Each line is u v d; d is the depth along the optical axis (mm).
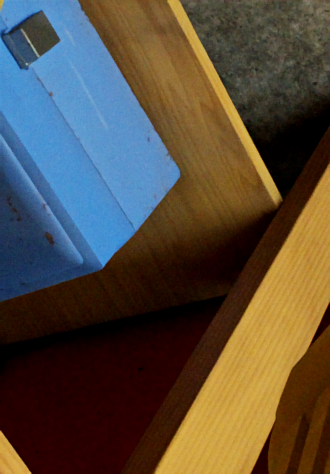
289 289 872
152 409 965
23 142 821
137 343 1120
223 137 952
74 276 883
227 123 940
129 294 1130
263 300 830
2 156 828
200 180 993
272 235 916
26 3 867
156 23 911
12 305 1230
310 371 72
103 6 925
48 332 1230
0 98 812
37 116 842
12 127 815
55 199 838
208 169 981
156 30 915
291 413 73
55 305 1196
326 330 73
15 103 825
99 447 952
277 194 978
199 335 1056
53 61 876
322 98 1218
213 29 1228
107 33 940
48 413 1078
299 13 1167
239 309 813
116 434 957
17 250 887
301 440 70
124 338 1152
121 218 896
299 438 70
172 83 941
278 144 1283
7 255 896
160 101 959
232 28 1216
